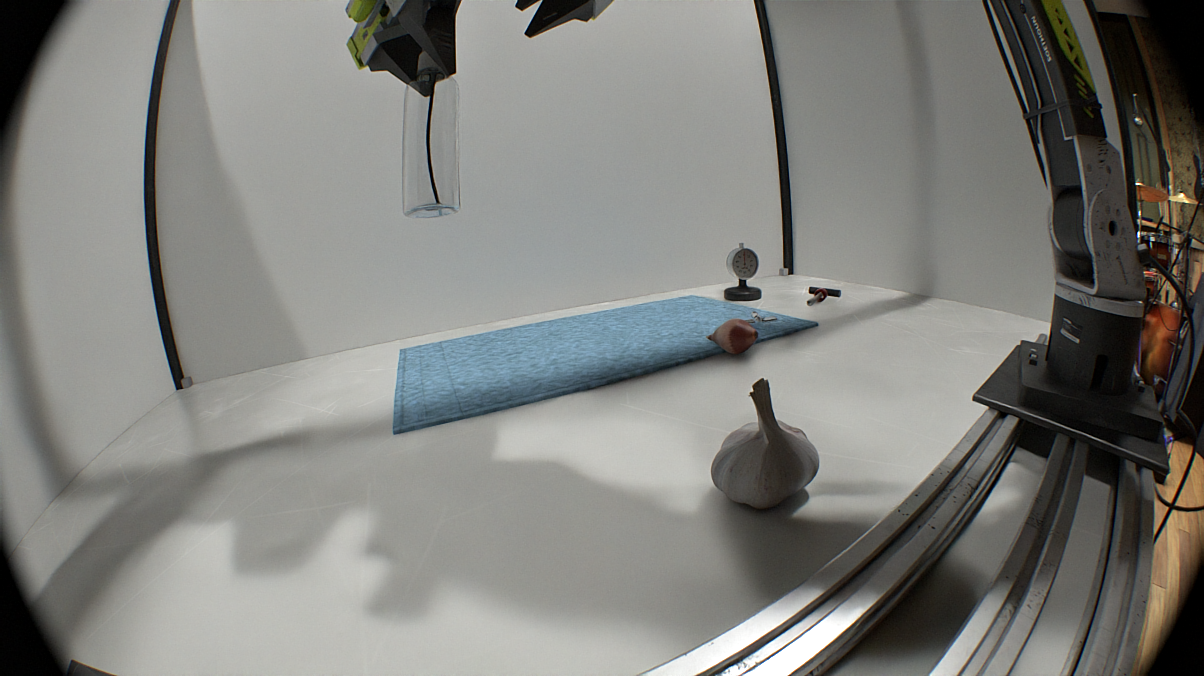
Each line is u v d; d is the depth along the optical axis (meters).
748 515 0.211
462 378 0.462
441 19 0.207
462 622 0.151
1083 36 0.184
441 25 0.208
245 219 0.528
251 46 0.435
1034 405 0.180
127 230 0.352
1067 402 0.156
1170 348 0.627
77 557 0.086
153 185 0.406
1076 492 0.105
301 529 0.205
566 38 0.691
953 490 0.149
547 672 0.127
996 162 0.472
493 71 0.656
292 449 0.310
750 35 0.857
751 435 0.215
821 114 0.818
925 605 0.119
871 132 0.713
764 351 0.474
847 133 0.771
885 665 0.100
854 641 0.109
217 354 0.546
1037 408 0.178
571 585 0.175
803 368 0.409
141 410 0.372
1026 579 0.085
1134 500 0.070
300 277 0.599
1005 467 0.184
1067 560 0.094
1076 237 0.151
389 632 0.140
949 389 0.307
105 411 0.275
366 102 0.576
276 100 0.498
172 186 0.434
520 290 0.778
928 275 0.679
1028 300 0.475
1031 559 0.093
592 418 0.351
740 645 0.106
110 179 0.280
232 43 0.411
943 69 0.498
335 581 0.167
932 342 0.434
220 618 0.117
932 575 0.133
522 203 0.742
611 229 0.826
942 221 0.620
